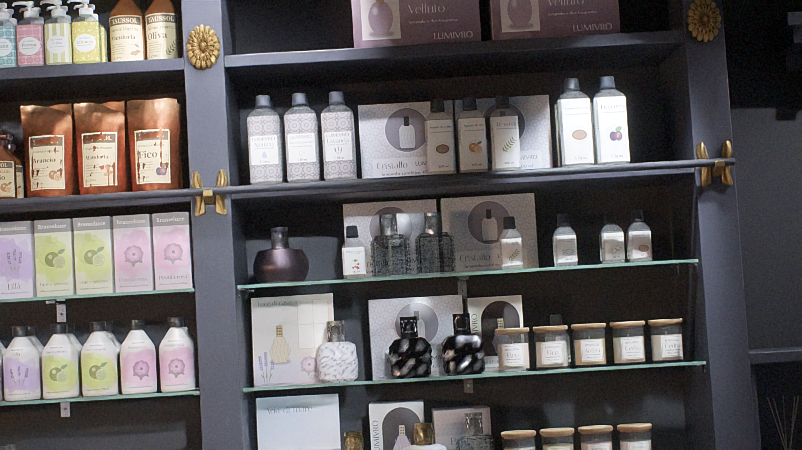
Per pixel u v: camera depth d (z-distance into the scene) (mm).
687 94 3253
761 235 3562
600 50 3297
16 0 3550
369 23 3271
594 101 3274
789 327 3545
